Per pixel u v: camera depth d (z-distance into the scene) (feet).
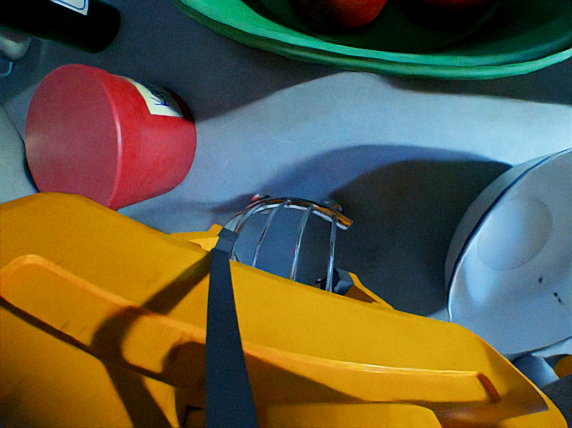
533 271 0.568
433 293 0.695
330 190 0.640
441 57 0.276
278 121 0.598
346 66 0.296
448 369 0.195
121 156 0.391
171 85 0.604
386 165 0.590
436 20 0.372
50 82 0.355
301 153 0.618
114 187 0.414
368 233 0.663
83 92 0.351
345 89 0.540
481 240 0.592
